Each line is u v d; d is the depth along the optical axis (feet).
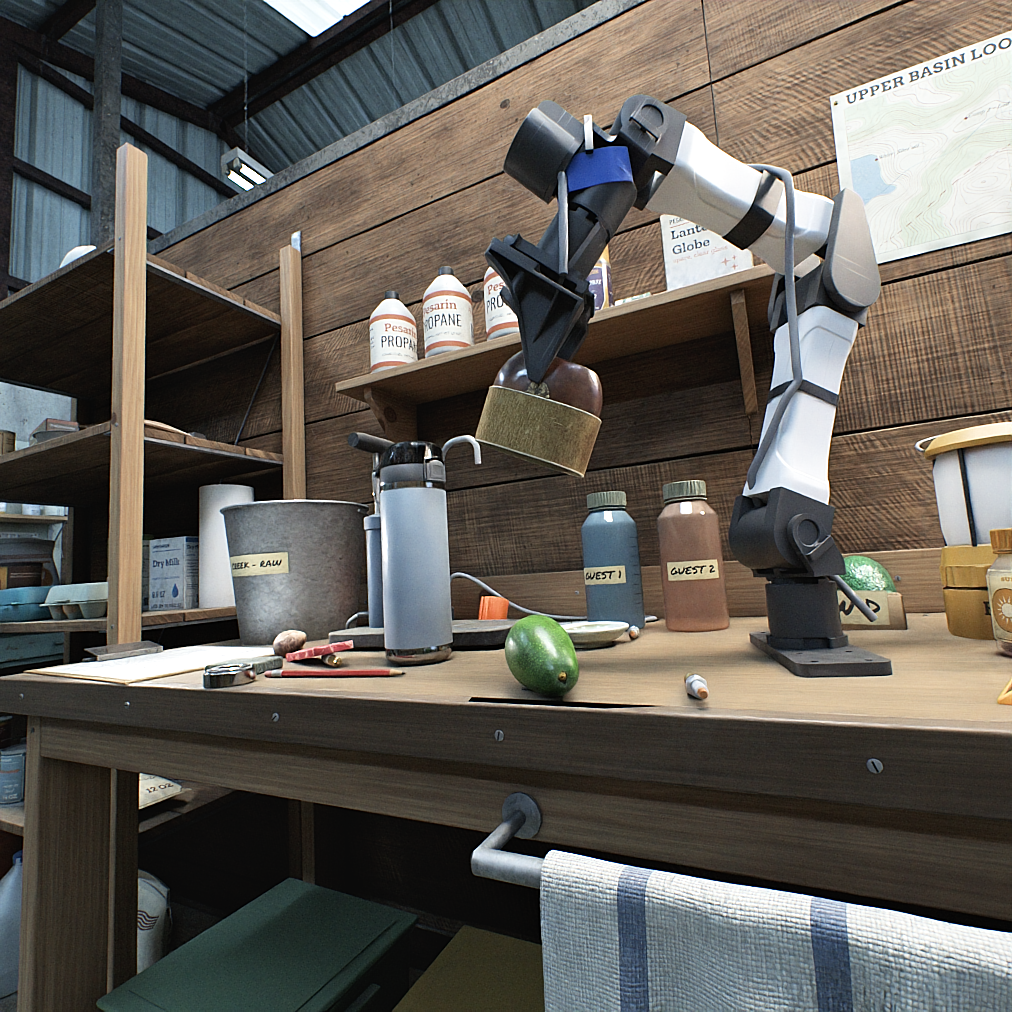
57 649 8.267
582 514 3.328
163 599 4.147
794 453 1.650
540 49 3.692
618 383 3.287
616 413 3.279
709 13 3.208
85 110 11.482
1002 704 1.046
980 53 2.603
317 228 4.543
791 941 0.868
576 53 3.575
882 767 0.965
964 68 2.627
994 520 1.721
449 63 12.912
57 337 4.482
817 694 1.208
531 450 1.574
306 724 1.576
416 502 2.011
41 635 8.107
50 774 2.408
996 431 1.724
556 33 3.645
